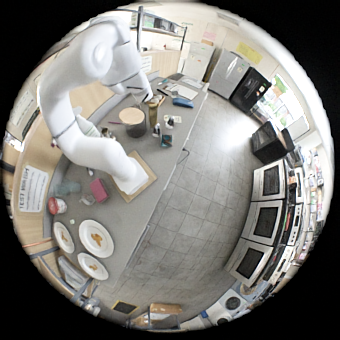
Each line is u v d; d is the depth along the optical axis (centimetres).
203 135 173.5
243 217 133.0
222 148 171.4
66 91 5.3
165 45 160.3
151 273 85.4
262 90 128.5
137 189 40.9
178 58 83.2
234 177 155.7
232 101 238.8
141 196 41.9
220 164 159.1
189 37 105.3
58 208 24.6
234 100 230.6
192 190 138.2
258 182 138.6
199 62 166.8
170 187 135.5
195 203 132.7
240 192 148.1
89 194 37.5
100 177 41.3
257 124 251.4
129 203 40.0
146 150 49.1
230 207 136.7
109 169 19.0
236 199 142.7
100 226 32.3
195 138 168.0
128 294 51.3
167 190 133.6
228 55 98.7
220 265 96.9
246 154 180.5
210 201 136.2
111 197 39.4
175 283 79.4
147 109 58.7
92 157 15.7
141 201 41.2
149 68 60.3
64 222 27.6
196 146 162.8
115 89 18.9
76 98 25.6
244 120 230.5
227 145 176.6
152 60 53.7
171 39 128.4
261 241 66.2
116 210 37.9
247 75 126.3
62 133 10.8
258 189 131.8
